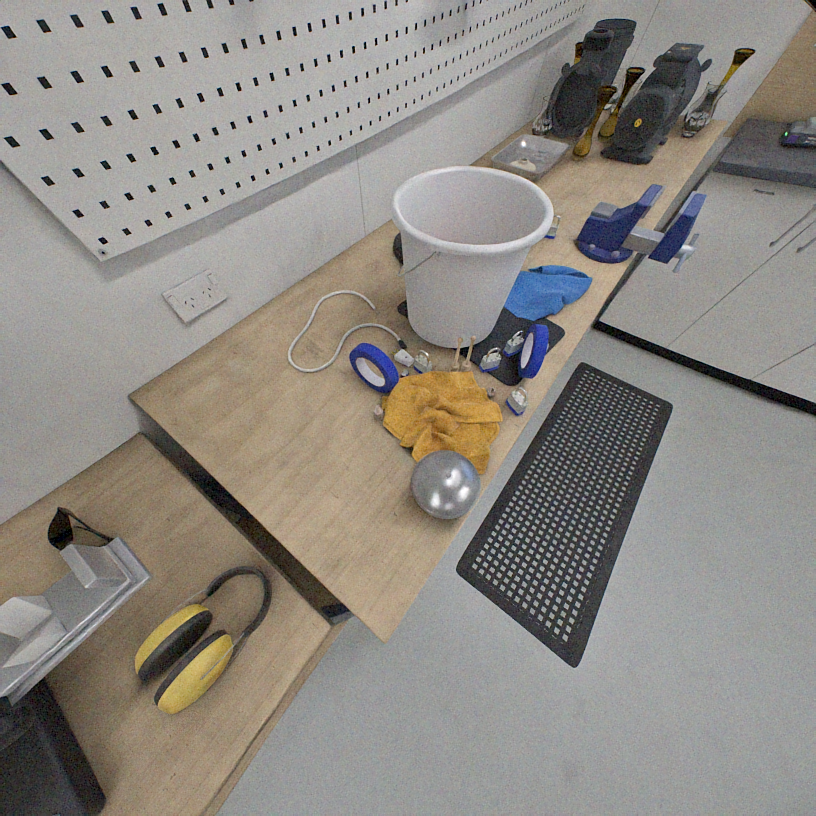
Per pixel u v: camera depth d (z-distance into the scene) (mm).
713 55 1374
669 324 1709
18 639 351
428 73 858
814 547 1367
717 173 1275
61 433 633
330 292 858
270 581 581
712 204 1333
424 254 542
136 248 569
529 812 980
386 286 871
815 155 1218
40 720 470
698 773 1030
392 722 1068
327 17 611
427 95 891
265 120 605
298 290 863
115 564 381
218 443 619
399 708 1085
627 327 1848
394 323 794
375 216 1002
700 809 995
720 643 1191
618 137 1167
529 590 1266
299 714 1080
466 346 732
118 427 709
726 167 1235
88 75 435
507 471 1532
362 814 976
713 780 1025
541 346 604
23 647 329
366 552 515
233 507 1106
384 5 685
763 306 1456
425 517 545
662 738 1063
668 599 1256
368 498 562
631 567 1312
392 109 820
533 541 1355
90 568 346
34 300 511
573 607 1229
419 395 635
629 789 1008
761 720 1095
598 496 1458
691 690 1123
